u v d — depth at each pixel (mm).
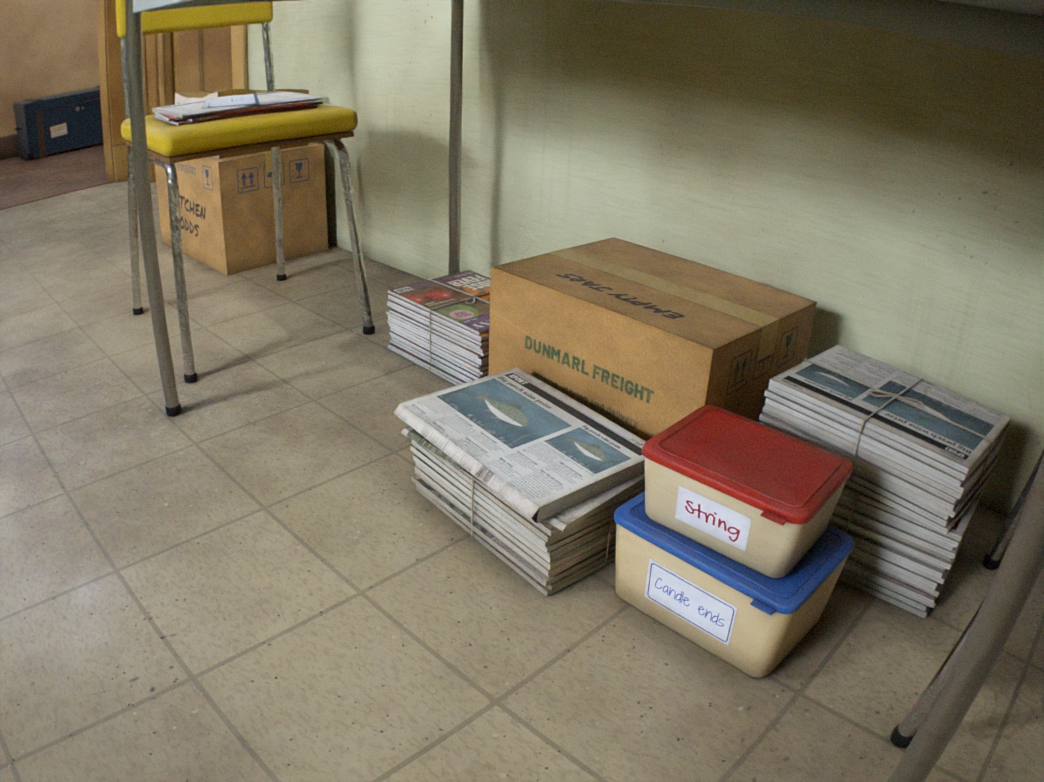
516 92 1533
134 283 1660
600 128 1414
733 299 1093
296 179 2003
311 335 1601
